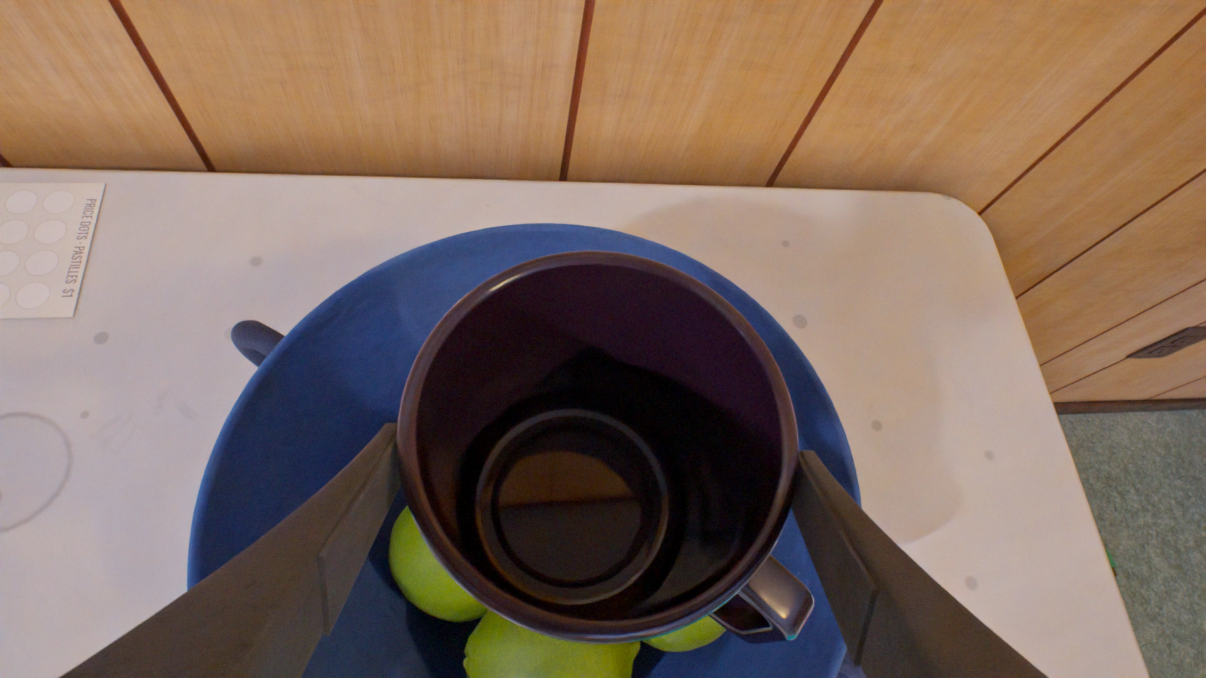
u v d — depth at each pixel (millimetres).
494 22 417
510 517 227
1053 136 560
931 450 478
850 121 525
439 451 177
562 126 506
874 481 462
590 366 223
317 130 489
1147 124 555
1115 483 1325
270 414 284
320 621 114
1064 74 495
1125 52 479
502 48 435
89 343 423
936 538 451
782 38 445
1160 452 1370
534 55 442
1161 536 1292
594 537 228
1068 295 857
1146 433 1385
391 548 306
